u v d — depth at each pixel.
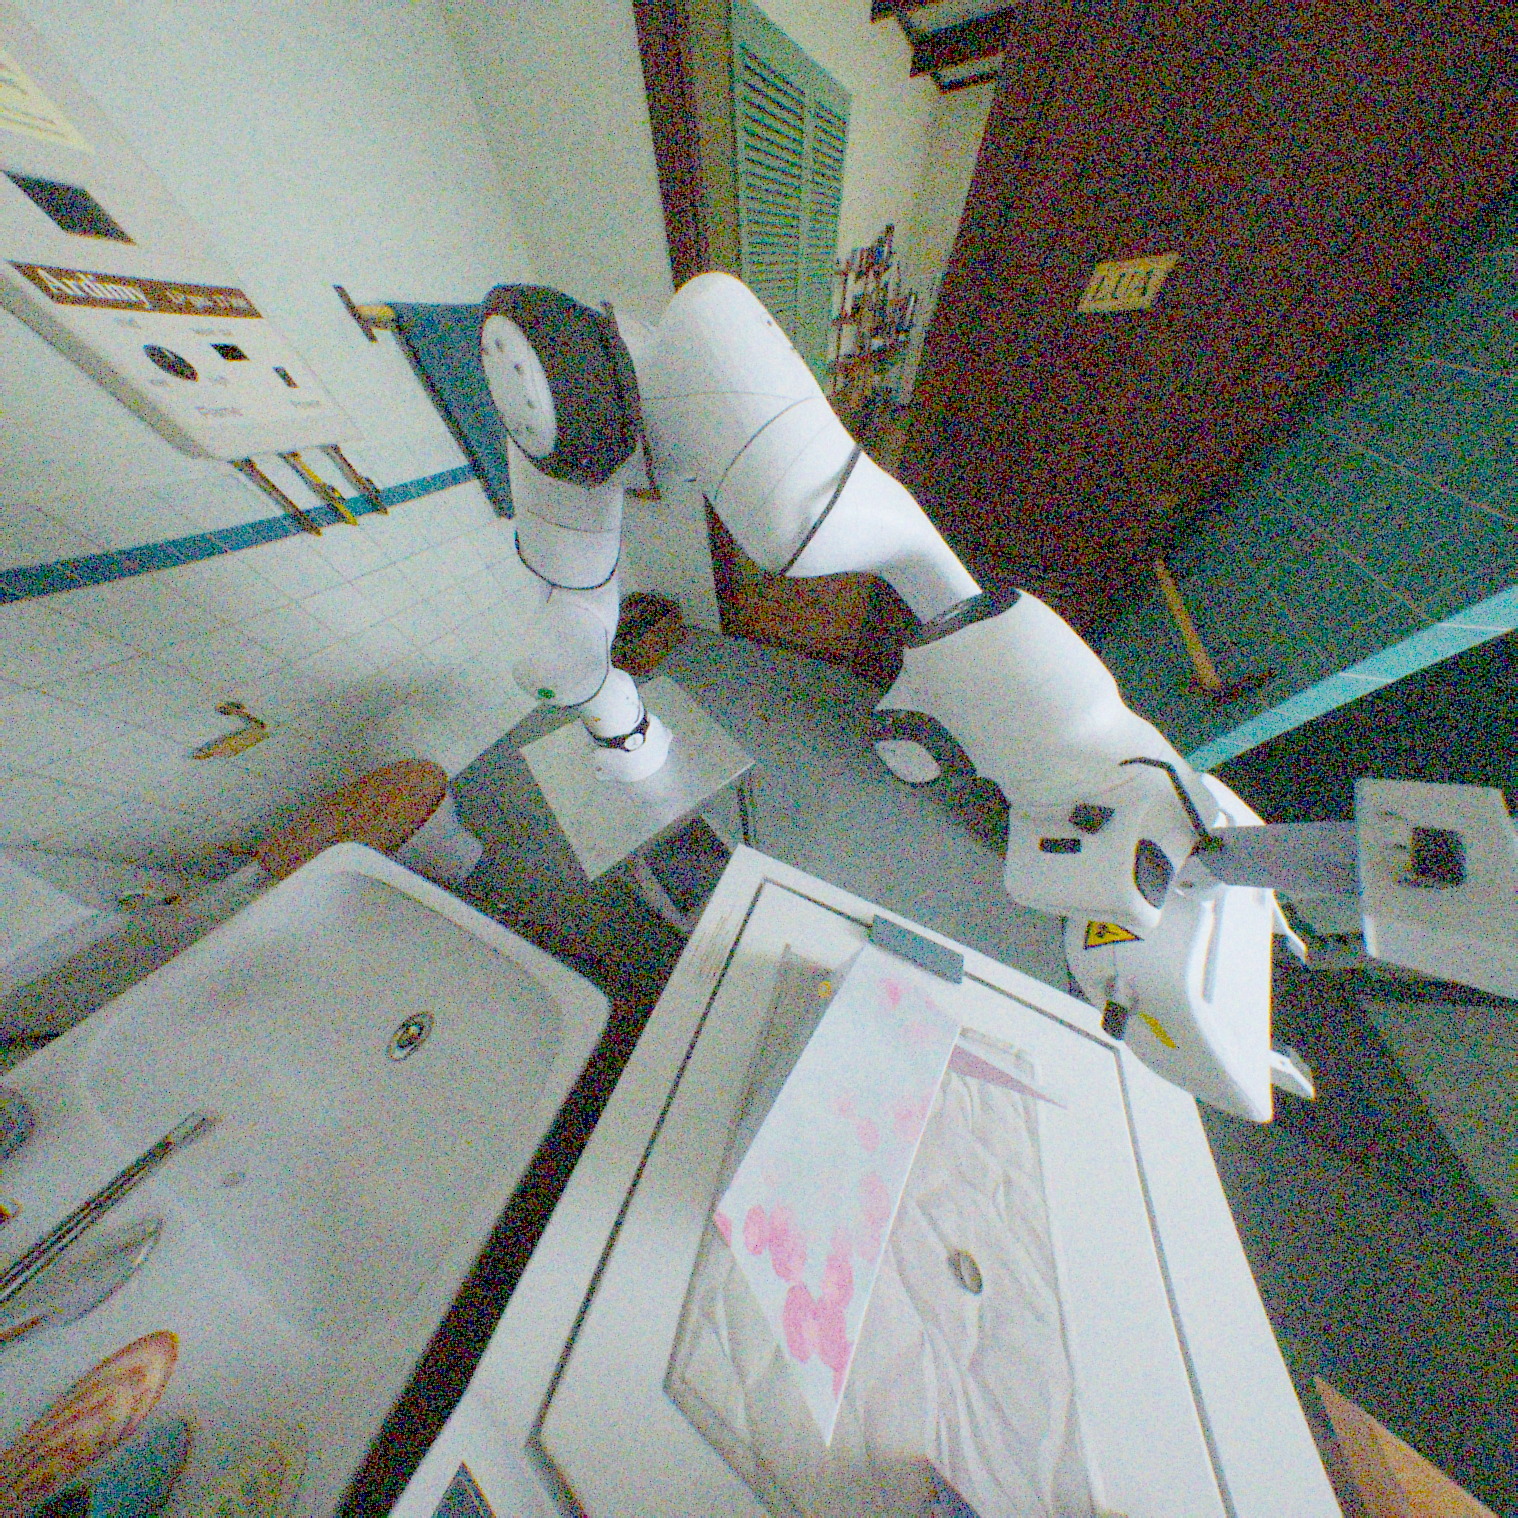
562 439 0.262
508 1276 0.595
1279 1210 1.047
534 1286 0.416
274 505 1.184
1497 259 0.810
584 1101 0.638
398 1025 0.721
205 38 1.017
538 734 2.061
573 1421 0.375
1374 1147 1.118
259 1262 0.504
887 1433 0.368
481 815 1.751
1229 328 0.941
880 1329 0.393
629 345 0.254
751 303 0.240
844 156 2.361
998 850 1.602
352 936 0.808
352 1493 0.442
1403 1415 0.924
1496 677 1.297
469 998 0.739
